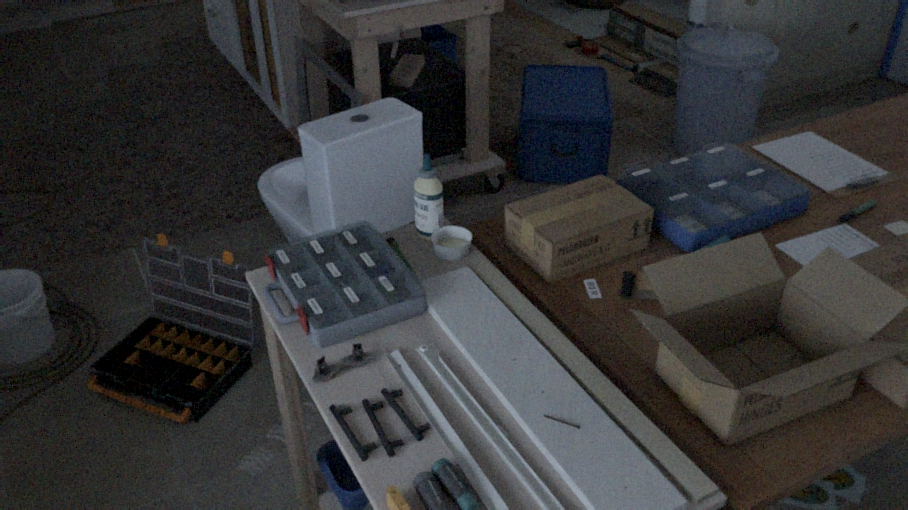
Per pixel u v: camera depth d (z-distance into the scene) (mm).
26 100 4533
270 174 2960
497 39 5220
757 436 1416
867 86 4539
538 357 1503
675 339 1392
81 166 3881
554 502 1256
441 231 1831
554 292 1762
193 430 2477
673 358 1476
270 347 1843
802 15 4112
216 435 2459
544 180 3682
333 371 1488
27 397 2587
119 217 3495
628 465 1291
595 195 1883
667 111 4302
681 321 1500
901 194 2082
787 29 4111
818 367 1330
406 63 3358
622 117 4245
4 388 2625
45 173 3828
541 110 3574
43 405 2572
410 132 2508
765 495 1312
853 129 2391
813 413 1459
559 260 1763
